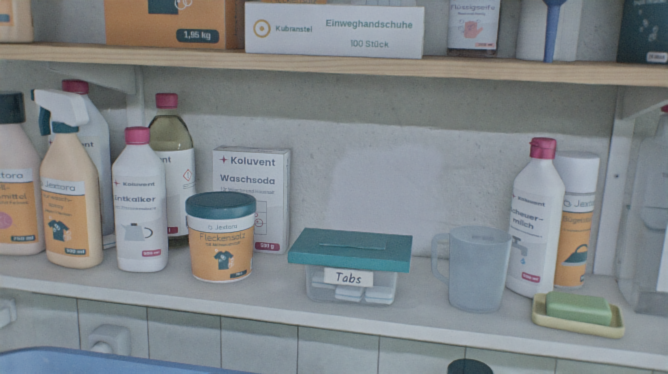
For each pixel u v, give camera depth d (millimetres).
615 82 666
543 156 834
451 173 998
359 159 1024
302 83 1015
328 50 737
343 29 728
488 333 764
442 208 1014
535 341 752
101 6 1057
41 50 800
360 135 1015
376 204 1036
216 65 755
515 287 886
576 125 941
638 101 827
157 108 1079
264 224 1009
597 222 968
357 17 723
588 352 741
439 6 943
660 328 792
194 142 1079
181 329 1172
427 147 996
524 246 863
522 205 859
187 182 1010
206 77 1047
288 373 1145
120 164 886
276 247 1015
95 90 1096
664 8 731
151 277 907
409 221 1031
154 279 900
